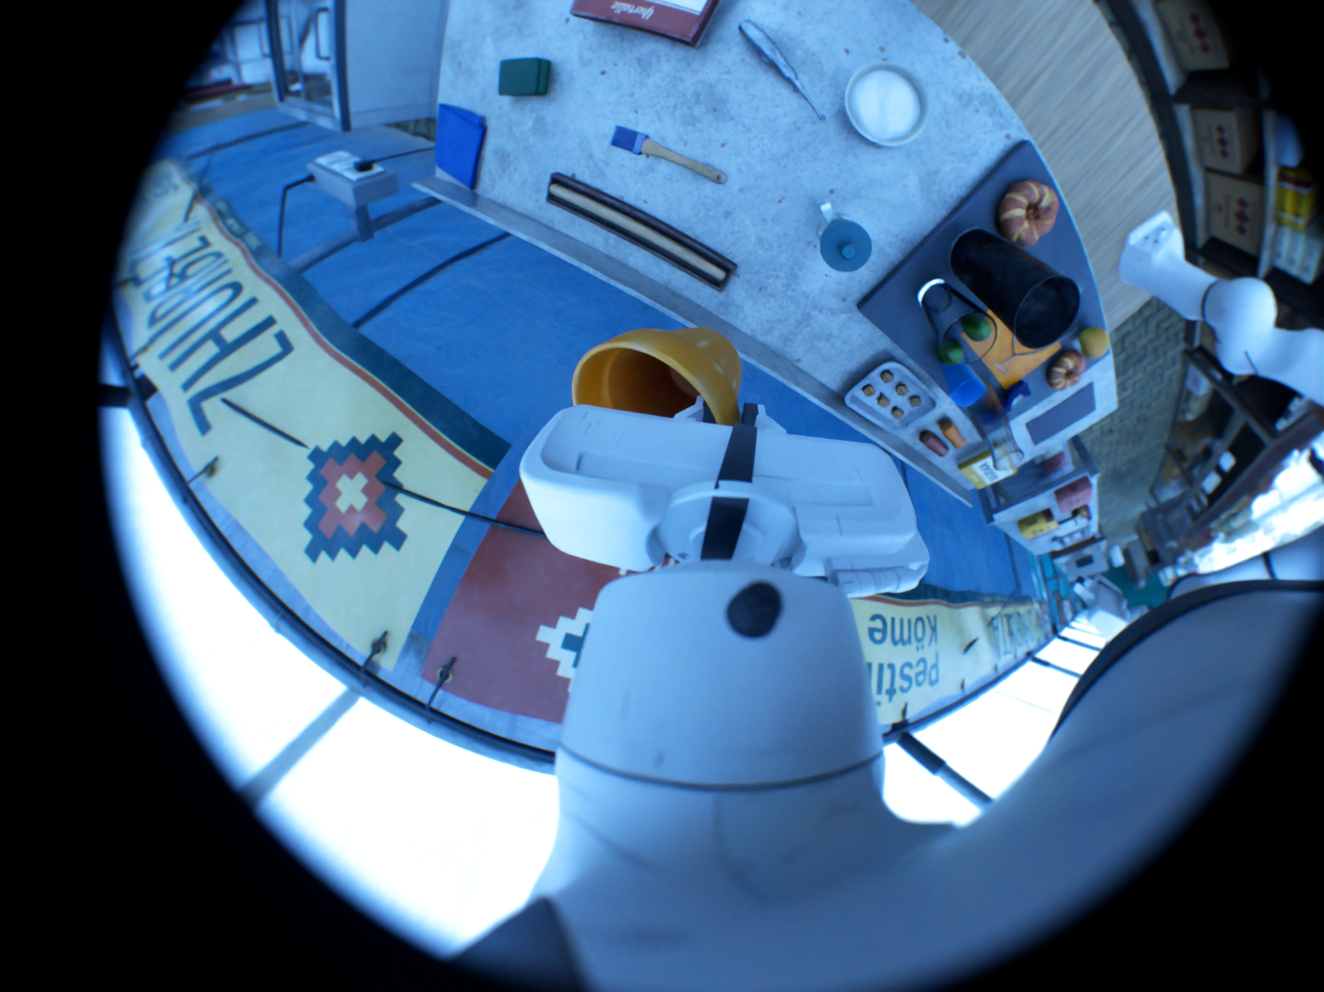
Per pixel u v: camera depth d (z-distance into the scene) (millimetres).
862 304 463
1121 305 349
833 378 623
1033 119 214
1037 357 414
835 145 302
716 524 102
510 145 330
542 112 290
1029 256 211
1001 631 822
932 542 1062
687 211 419
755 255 459
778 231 420
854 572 100
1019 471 1199
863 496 127
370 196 273
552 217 444
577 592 336
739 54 225
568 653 276
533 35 183
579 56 224
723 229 434
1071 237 241
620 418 147
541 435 118
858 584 95
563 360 637
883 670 464
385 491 235
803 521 107
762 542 111
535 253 794
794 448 149
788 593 57
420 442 304
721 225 429
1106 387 403
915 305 432
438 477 298
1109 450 1447
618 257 499
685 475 124
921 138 258
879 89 217
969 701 514
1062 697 409
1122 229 243
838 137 292
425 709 121
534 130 313
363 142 477
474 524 360
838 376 615
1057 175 261
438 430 330
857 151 300
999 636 797
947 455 736
